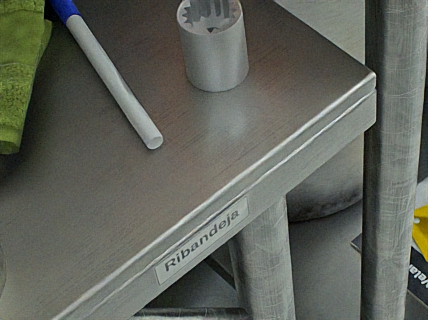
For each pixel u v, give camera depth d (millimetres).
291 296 706
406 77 633
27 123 530
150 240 483
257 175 509
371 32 613
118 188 502
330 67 536
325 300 1075
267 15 561
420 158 1169
